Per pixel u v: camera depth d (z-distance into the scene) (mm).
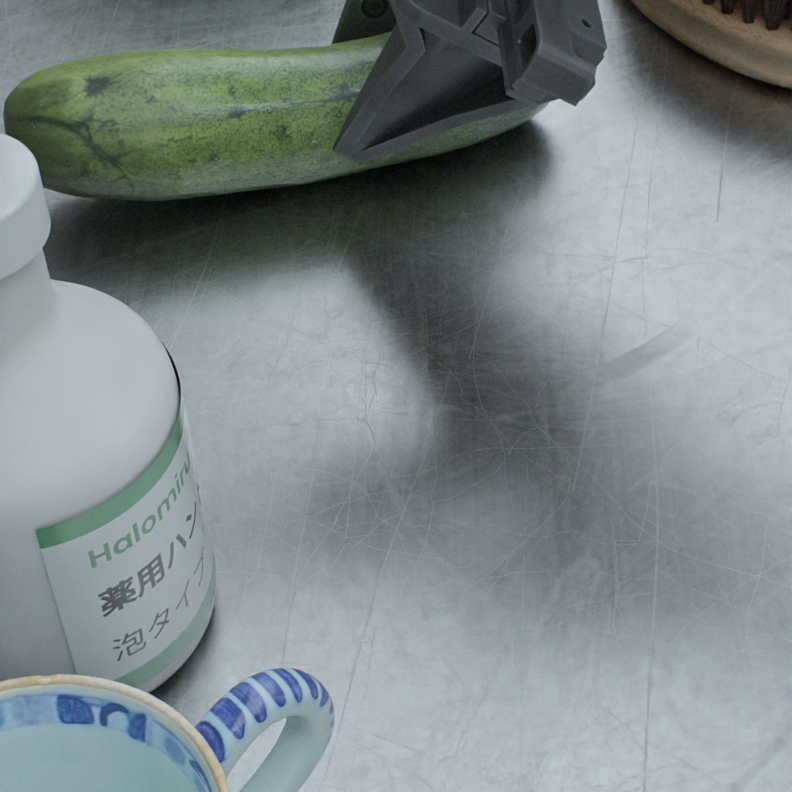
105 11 671
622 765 443
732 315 545
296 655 471
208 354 547
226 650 474
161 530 434
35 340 406
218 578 490
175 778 381
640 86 622
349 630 476
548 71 478
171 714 375
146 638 448
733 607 473
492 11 497
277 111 567
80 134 563
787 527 490
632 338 541
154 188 573
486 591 481
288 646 473
